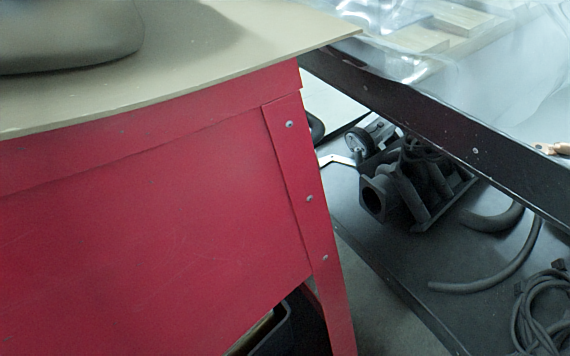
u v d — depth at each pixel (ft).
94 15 1.078
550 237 3.443
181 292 1.407
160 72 1.141
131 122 1.050
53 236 1.097
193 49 1.285
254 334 2.630
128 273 1.253
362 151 4.148
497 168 1.505
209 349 1.626
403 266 3.151
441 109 1.597
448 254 3.257
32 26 1.026
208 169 1.270
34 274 1.121
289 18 1.577
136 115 1.049
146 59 1.208
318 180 1.684
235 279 1.559
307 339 2.913
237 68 1.179
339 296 2.212
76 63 1.105
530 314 2.701
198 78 1.118
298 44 1.352
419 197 3.394
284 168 1.502
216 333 1.614
